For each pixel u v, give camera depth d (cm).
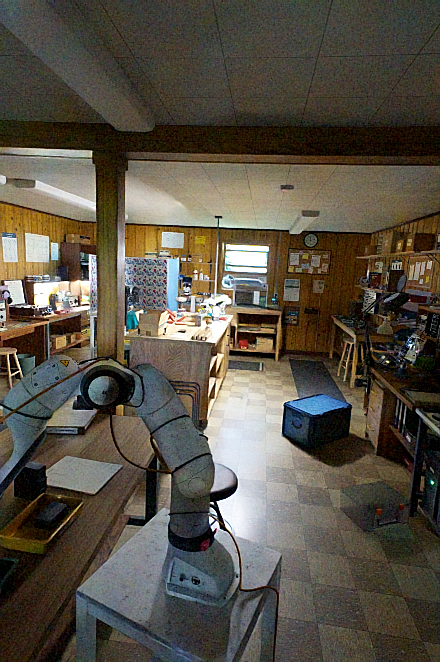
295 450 353.0
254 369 618.1
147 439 196.5
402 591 206.5
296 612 190.1
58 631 153.8
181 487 95.8
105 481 156.8
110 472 163.4
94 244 752.6
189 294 703.8
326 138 188.9
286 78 143.0
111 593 104.1
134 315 594.0
